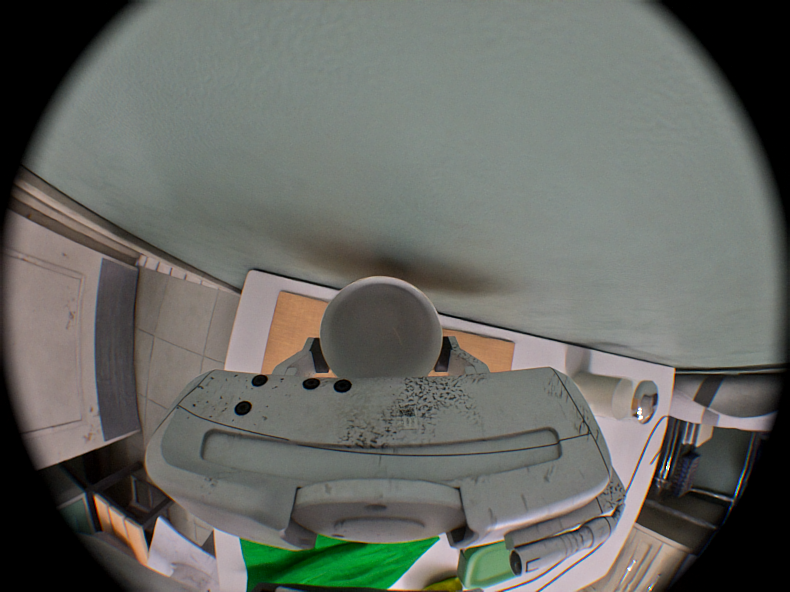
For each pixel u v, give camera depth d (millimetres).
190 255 291
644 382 203
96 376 545
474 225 96
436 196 84
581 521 56
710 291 71
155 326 852
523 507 58
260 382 108
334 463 78
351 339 177
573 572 262
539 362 314
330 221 121
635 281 96
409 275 184
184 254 294
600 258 90
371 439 86
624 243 73
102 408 540
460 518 66
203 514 55
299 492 63
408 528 62
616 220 64
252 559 195
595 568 268
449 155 63
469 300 217
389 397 105
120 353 710
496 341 304
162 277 890
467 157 62
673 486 519
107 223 181
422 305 152
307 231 139
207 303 916
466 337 299
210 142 67
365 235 130
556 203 68
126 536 331
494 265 130
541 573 257
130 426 679
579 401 95
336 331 160
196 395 94
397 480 60
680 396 362
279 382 110
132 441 723
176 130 58
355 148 67
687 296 86
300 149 70
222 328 913
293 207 112
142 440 740
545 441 82
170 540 301
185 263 375
